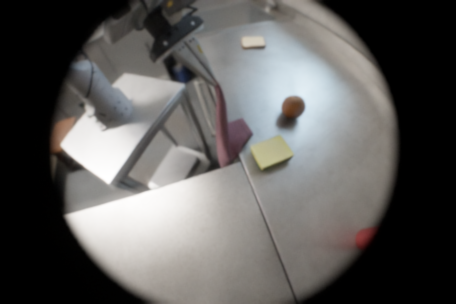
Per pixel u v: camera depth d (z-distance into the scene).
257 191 0.370
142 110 0.578
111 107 0.504
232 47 0.708
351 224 0.307
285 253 0.299
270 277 0.279
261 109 0.496
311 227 0.317
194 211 0.360
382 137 0.403
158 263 0.309
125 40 1.329
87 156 0.498
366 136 0.411
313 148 0.411
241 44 0.704
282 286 0.267
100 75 0.438
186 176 1.096
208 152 1.166
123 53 1.425
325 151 0.403
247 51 0.678
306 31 0.752
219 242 0.323
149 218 0.360
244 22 1.213
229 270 0.293
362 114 0.451
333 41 0.641
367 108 0.461
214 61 0.659
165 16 0.199
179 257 0.313
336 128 0.435
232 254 0.308
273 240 0.319
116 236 0.342
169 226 0.348
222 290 0.275
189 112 0.737
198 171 1.214
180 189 0.390
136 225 0.354
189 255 0.314
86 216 0.371
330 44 0.666
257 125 0.466
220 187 0.383
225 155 0.419
